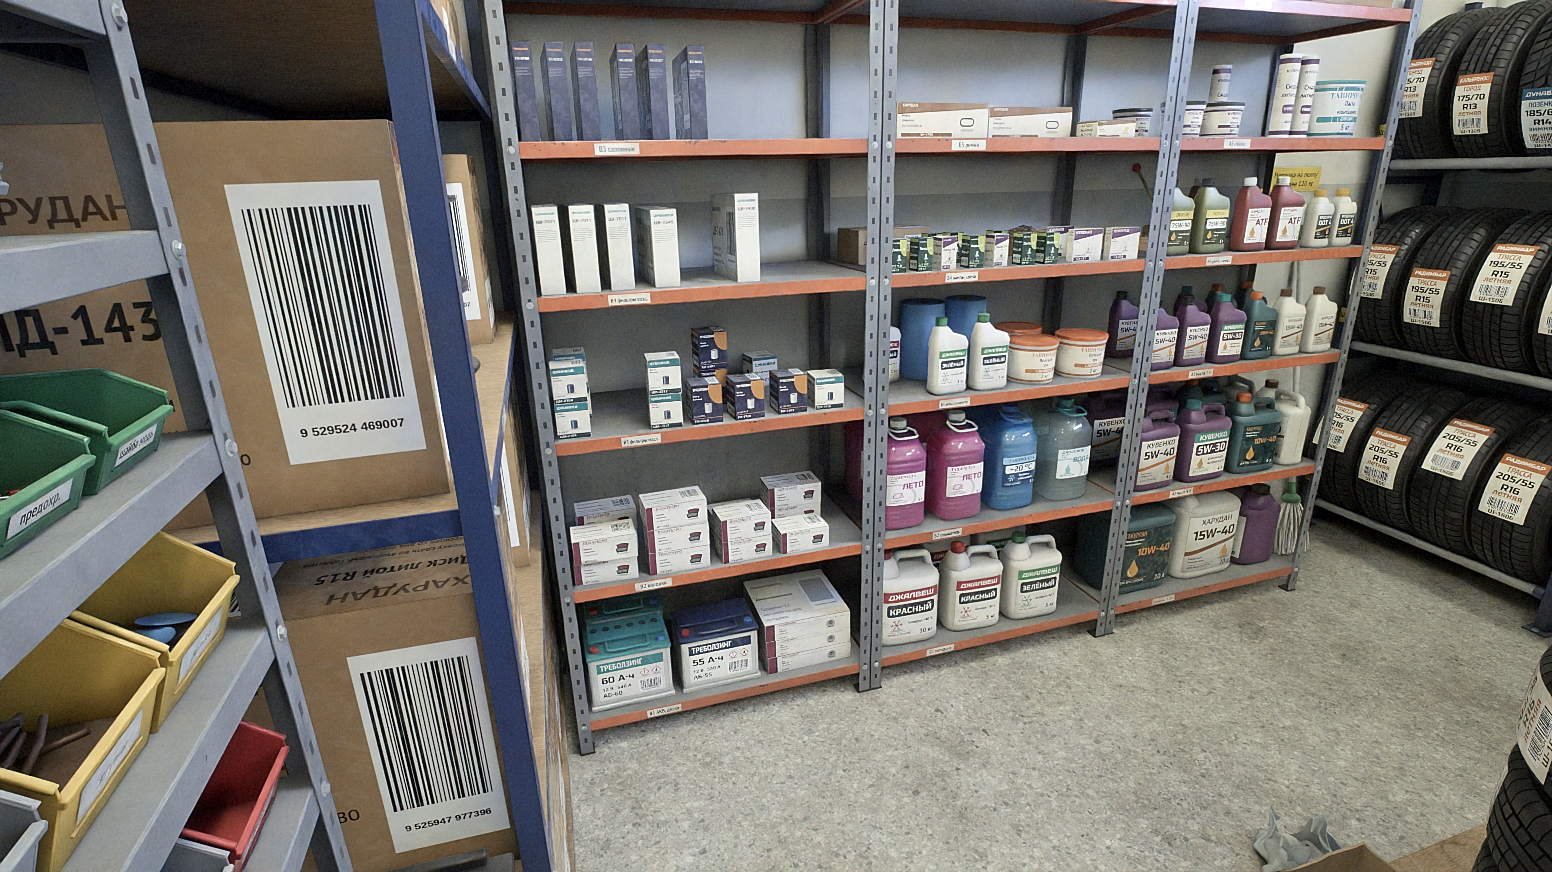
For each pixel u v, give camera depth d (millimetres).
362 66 1196
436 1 1252
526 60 1588
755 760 2086
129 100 572
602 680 2110
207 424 680
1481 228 2585
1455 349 2703
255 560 707
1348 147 2290
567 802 1830
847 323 2463
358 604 875
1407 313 2759
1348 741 2086
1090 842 1797
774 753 2110
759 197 2254
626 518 2139
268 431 780
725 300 2318
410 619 884
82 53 971
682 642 2146
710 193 2207
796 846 1811
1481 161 2556
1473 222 2623
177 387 664
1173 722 2183
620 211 1744
